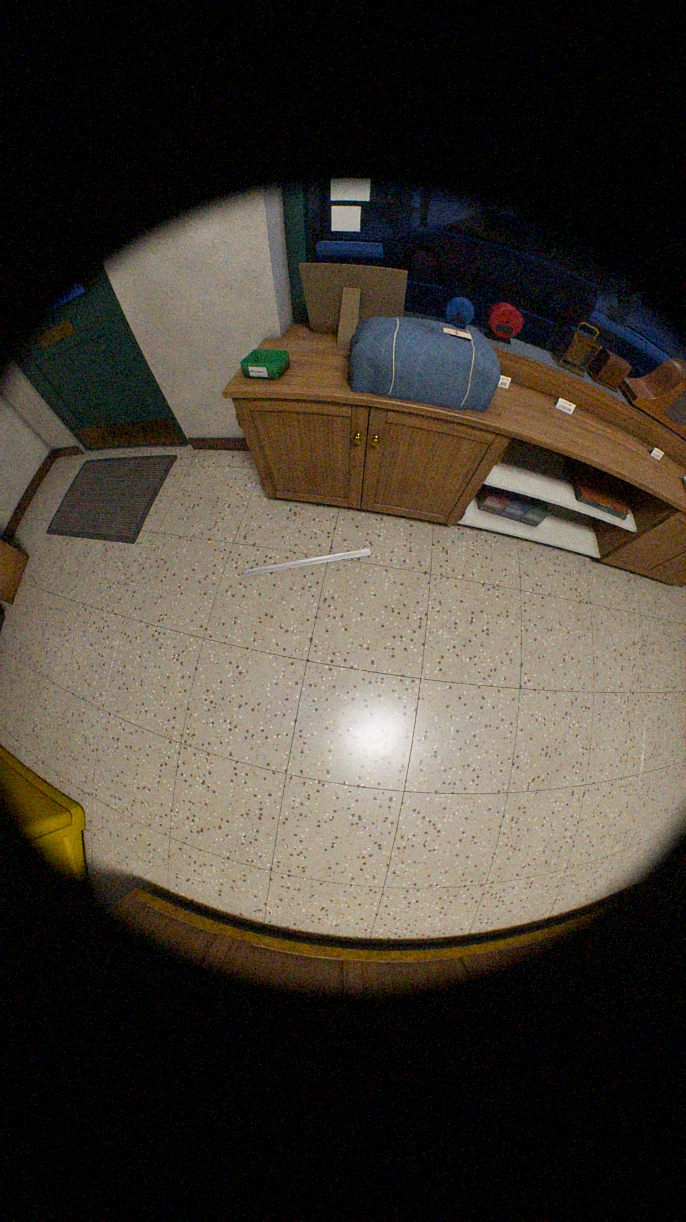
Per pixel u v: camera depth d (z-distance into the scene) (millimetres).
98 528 1107
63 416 1007
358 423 699
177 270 463
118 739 814
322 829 765
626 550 925
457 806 799
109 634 949
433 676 955
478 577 1087
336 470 901
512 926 584
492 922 603
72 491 1189
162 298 544
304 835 755
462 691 939
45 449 1185
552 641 1007
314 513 1157
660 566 942
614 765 822
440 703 924
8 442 882
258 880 677
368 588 1056
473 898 657
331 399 624
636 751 835
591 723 891
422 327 510
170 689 898
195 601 1014
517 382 682
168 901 569
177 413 1055
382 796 813
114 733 819
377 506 1049
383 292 549
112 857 626
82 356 699
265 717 889
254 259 470
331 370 651
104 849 633
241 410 689
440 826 774
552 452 927
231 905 623
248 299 593
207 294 561
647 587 1113
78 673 881
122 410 1042
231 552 1086
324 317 673
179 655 942
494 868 703
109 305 523
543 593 1075
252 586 1042
